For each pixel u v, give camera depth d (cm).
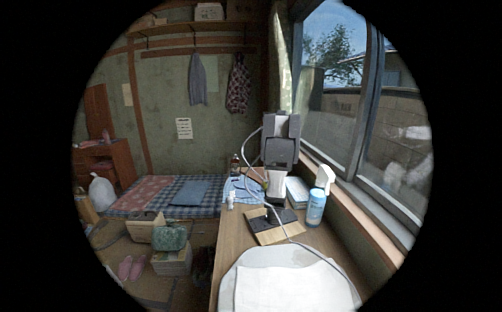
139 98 199.1
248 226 62.3
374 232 37.9
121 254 118.5
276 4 91.1
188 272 108.4
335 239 55.5
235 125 224.0
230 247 53.1
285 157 37.0
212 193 195.5
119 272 98.1
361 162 55.7
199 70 185.2
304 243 54.5
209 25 159.2
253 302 34.3
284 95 111.9
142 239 129.1
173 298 92.4
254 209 69.6
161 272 106.0
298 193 76.0
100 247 115.8
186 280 105.7
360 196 50.3
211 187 208.4
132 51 174.5
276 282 39.0
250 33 181.7
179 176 238.8
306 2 77.7
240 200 77.6
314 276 40.0
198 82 192.2
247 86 198.1
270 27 111.4
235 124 223.5
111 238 132.5
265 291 36.8
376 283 37.2
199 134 224.9
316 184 56.5
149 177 227.5
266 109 212.0
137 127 213.3
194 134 224.3
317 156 81.6
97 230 134.1
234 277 40.3
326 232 58.9
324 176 51.7
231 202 68.5
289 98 111.9
